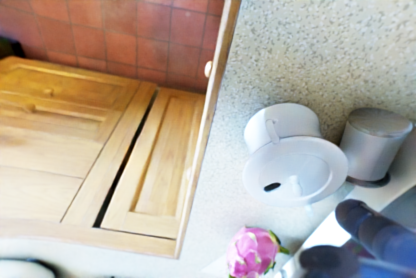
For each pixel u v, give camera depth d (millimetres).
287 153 221
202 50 1161
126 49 1184
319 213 400
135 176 722
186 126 951
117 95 1039
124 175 718
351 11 214
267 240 395
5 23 1157
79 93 999
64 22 1124
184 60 1198
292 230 437
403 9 213
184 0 1032
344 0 209
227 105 282
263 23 225
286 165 232
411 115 274
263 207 400
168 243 559
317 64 245
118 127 874
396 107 269
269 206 397
